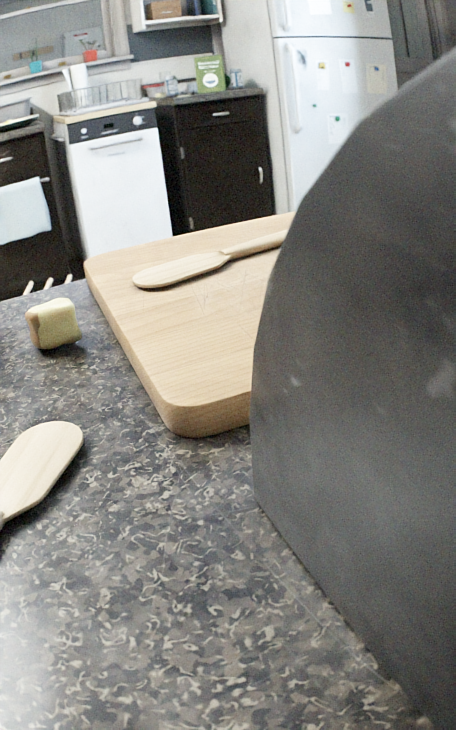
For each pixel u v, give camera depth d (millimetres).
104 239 2947
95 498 246
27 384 340
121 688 159
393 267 106
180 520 230
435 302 97
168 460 265
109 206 2886
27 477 252
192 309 361
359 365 128
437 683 122
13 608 191
